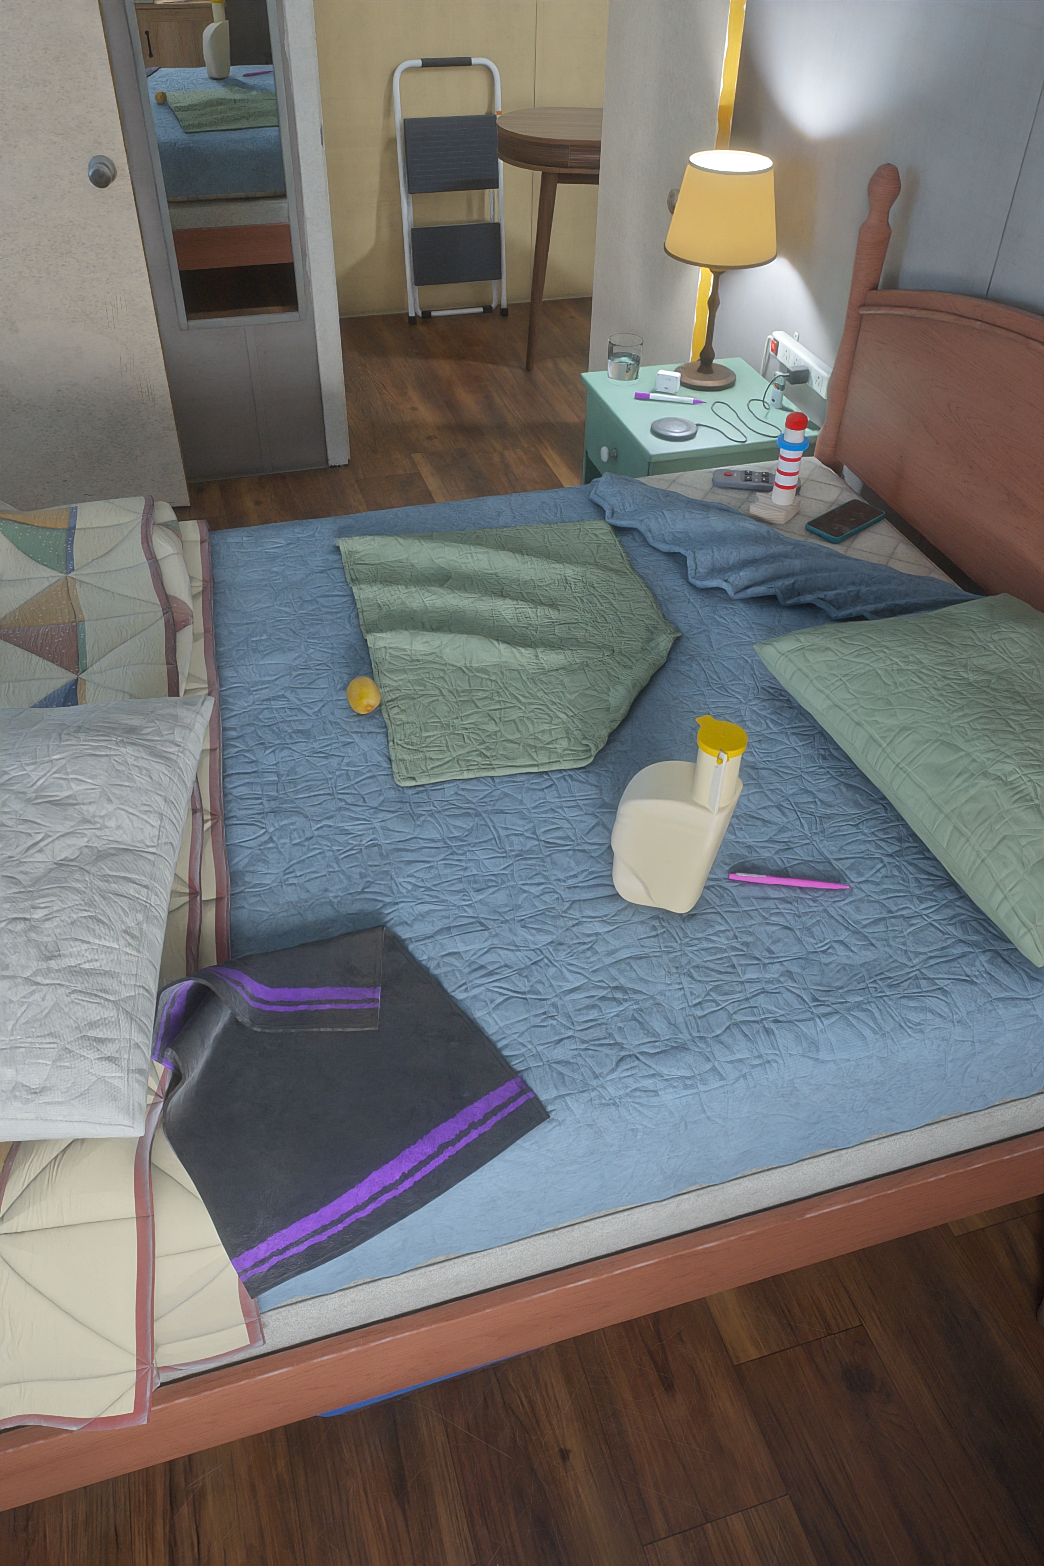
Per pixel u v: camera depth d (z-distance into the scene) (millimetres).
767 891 1464
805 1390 1606
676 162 2775
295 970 1334
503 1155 1203
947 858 1437
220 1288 1149
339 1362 1319
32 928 1137
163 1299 1132
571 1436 1556
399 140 4222
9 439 3209
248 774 1611
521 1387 1601
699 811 1293
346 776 1615
